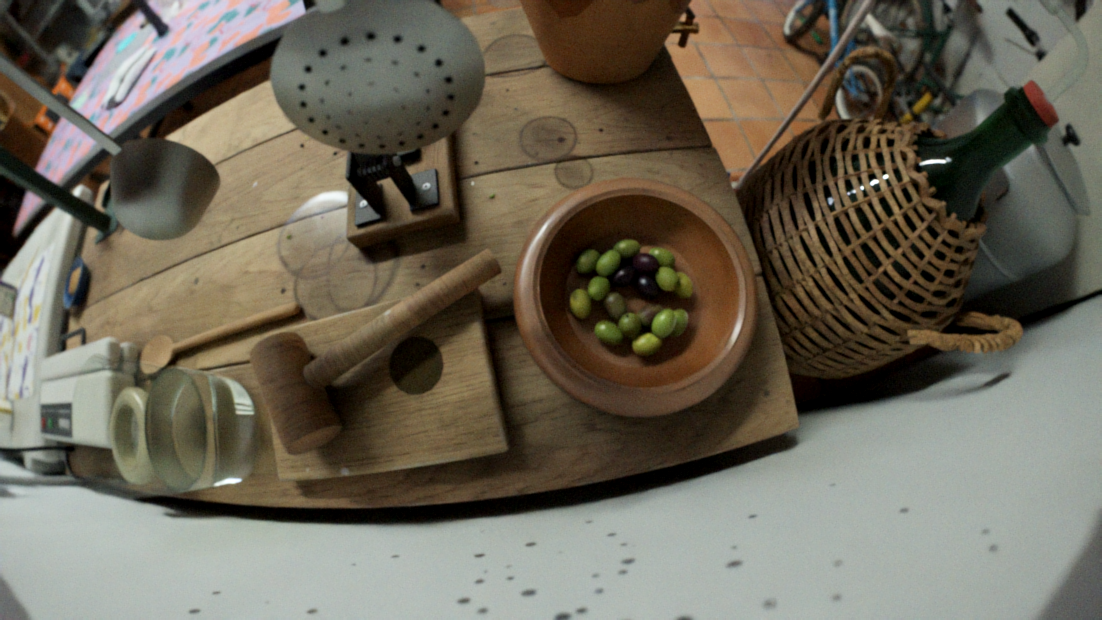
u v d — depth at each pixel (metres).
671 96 0.387
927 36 0.848
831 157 0.302
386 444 0.272
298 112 0.139
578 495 0.335
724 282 0.298
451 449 0.272
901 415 0.268
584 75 0.373
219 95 1.536
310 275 0.332
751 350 0.312
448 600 0.145
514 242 0.338
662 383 0.277
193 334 0.316
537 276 0.278
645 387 0.274
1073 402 0.088
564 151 0.365
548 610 0.129
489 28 0.423
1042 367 0.166
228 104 0.413
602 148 0.366
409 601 0.143
